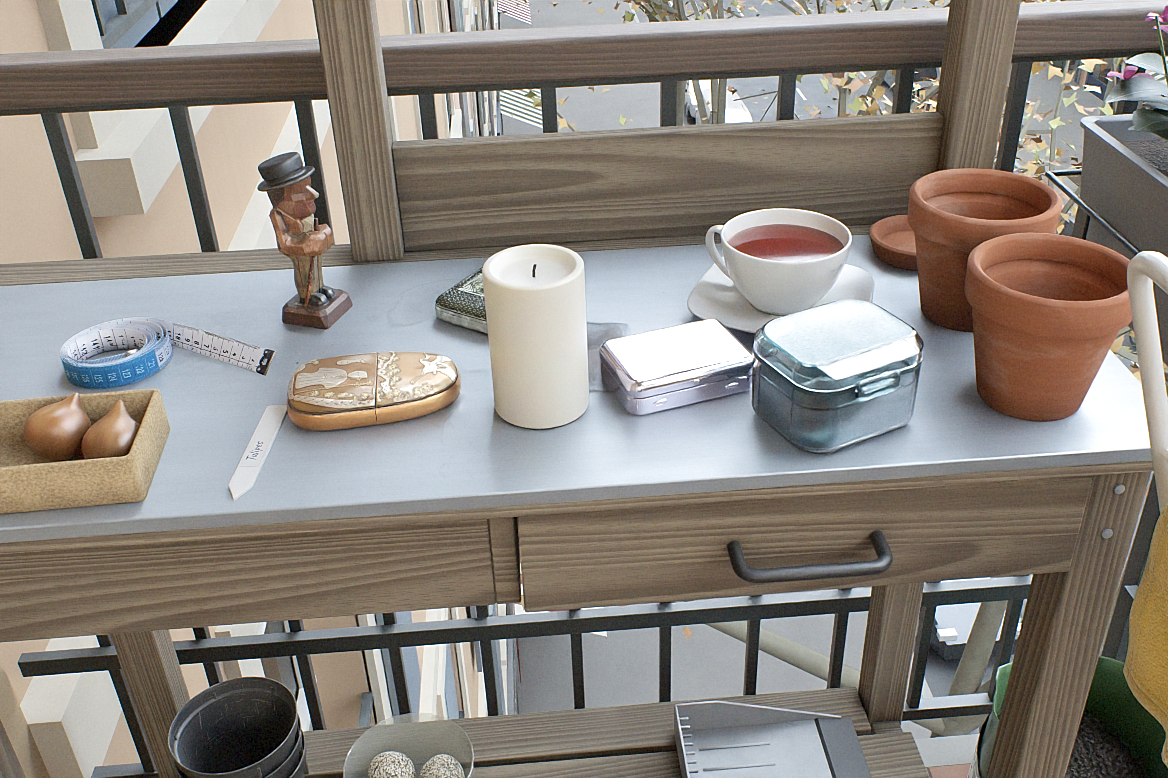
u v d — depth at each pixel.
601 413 0.805
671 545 0.782
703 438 0.776
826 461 0.749
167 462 0.770
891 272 0.979
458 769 1.280
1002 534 0.801
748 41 1.023
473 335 0.906
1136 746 1.335
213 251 1.106
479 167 1.002
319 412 0.786
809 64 1.039
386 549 0.780
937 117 1.013
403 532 0.774
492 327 0.763
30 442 0.752
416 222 1.025
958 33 0.971
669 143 1.005
